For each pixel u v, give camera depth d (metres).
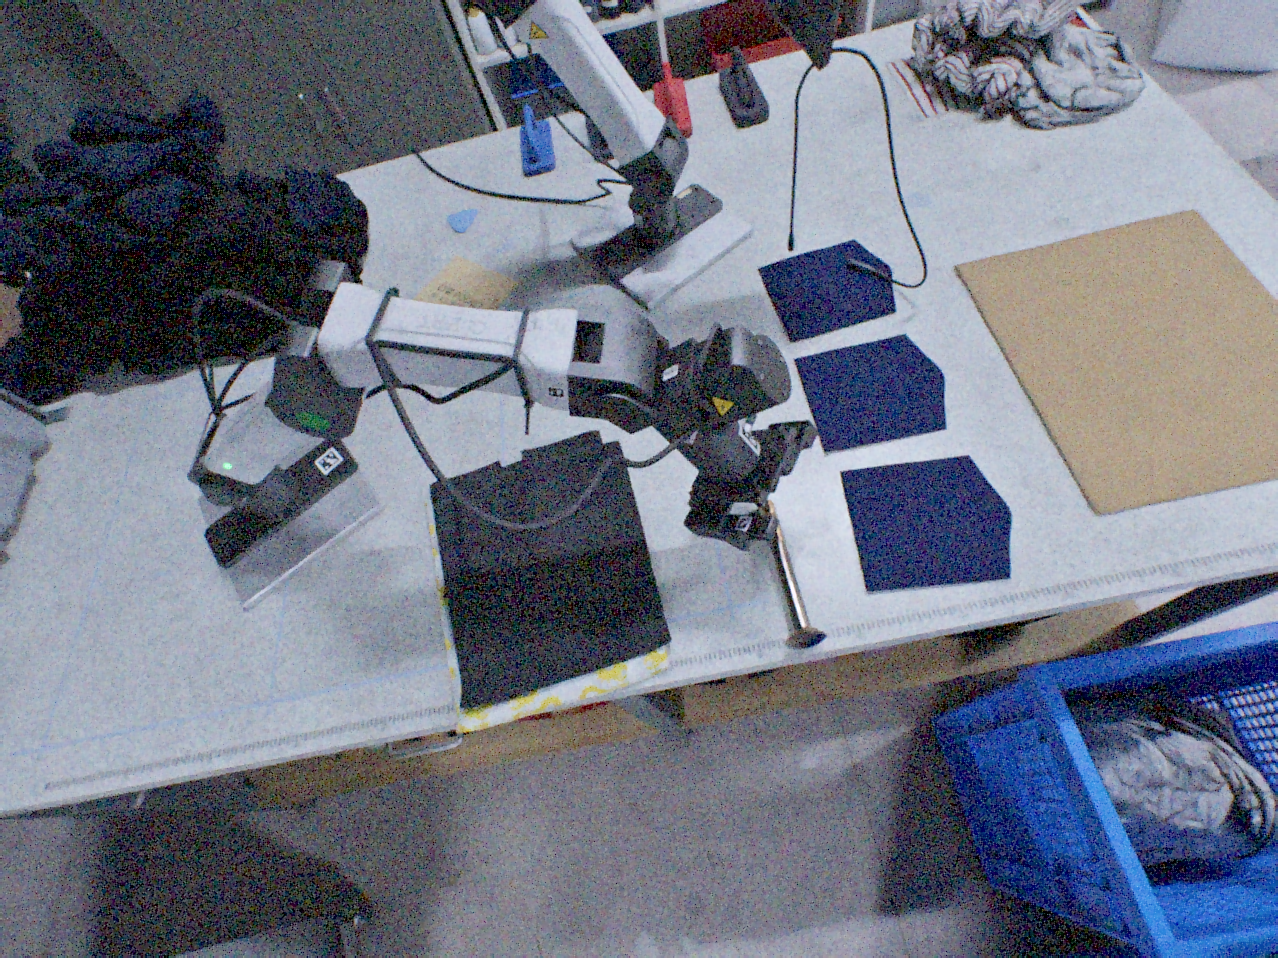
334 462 0.793
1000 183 0.852
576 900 1.222
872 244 0.840
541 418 0.798
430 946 1.228
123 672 0.729
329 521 0.764
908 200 0.867
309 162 2.009
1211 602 0.911
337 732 0.651
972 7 0.849
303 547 0.752
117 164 0.831
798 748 1.280
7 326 1.872
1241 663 0.969
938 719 1.199
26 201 0.866
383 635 0.694
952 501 0.651
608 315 0.467
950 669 1.138
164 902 1.351
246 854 1.369
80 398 0.972
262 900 1.320
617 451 0.739
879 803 1.211
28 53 1.887
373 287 0.976
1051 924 1.084
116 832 1.441
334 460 0.795
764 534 0.517
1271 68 1.934
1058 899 0.870
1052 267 0.770
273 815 1.398
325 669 0.687
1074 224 0.798
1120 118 0.871
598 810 1.290
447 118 1.955
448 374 0.467
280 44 1.713
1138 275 0.743
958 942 1.094
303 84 1.808
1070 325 0.725
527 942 1.203
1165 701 0.971
